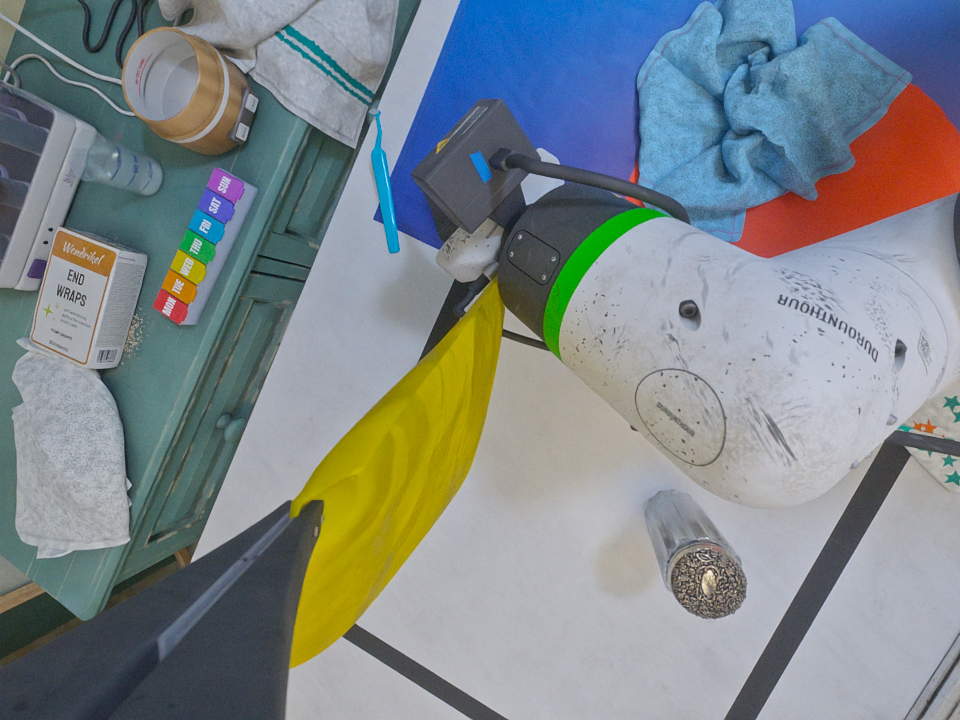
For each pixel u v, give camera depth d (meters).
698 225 0.441
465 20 0.494
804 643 0.437
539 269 0.243
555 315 0.234
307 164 0.565
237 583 0.088
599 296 0.211
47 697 0.060
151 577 0.962
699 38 0.420
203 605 0.084
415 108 0.508
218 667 0.066
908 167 0.411
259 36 0.467
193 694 0.061
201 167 0.526
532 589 0.492
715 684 0.455
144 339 0.548
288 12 0.459
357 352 0.529
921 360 0.182
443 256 0.337
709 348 0.173
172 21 0.531
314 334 0.541
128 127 0.547
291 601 0.086
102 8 0.551
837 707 0.432
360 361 0.529
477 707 0.507
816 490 0.161
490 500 0.499
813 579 0.434
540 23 0.477
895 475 0.418
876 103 0.403
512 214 0.300
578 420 0.478
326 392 0.539
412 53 0.508
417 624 0.521
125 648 0.069
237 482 0.567
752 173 0.394
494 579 0.500
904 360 0.174
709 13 0.420
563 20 0.472
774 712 0.444
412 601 0.521
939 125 0.405
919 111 0.408
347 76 0.522
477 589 0.505
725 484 0.175
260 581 0.089
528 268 0.250
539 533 0.489
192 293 0.503
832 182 0.424
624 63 0.460
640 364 0.194
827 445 0.153
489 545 0.501
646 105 0.439
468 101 0.495
